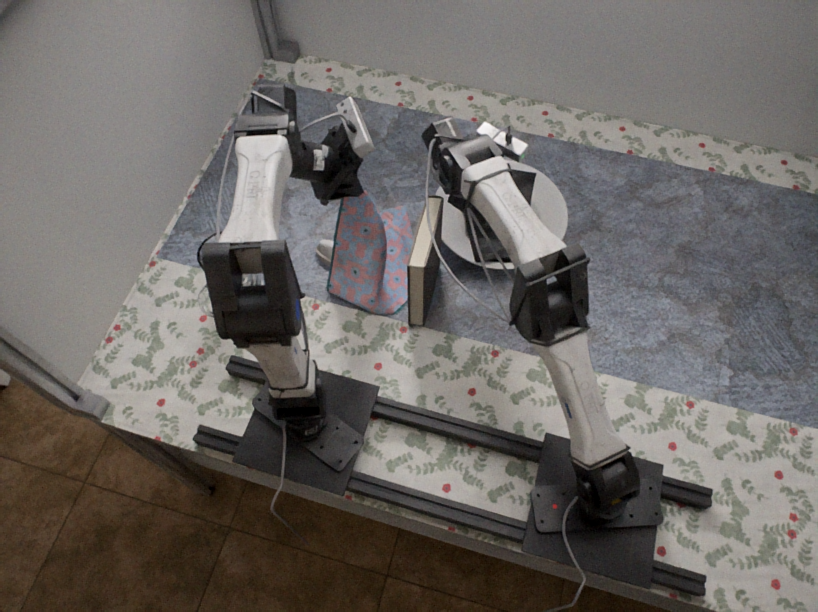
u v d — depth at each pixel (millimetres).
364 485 1024
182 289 1241
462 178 903
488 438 1056
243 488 1790
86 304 1120
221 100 1399
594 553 962
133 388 1143
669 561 987
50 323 1041
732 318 1187
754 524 1011
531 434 1089
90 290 1121
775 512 1019
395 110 1458
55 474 1817
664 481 1017
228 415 1116
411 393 1129
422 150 1399
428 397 1125
